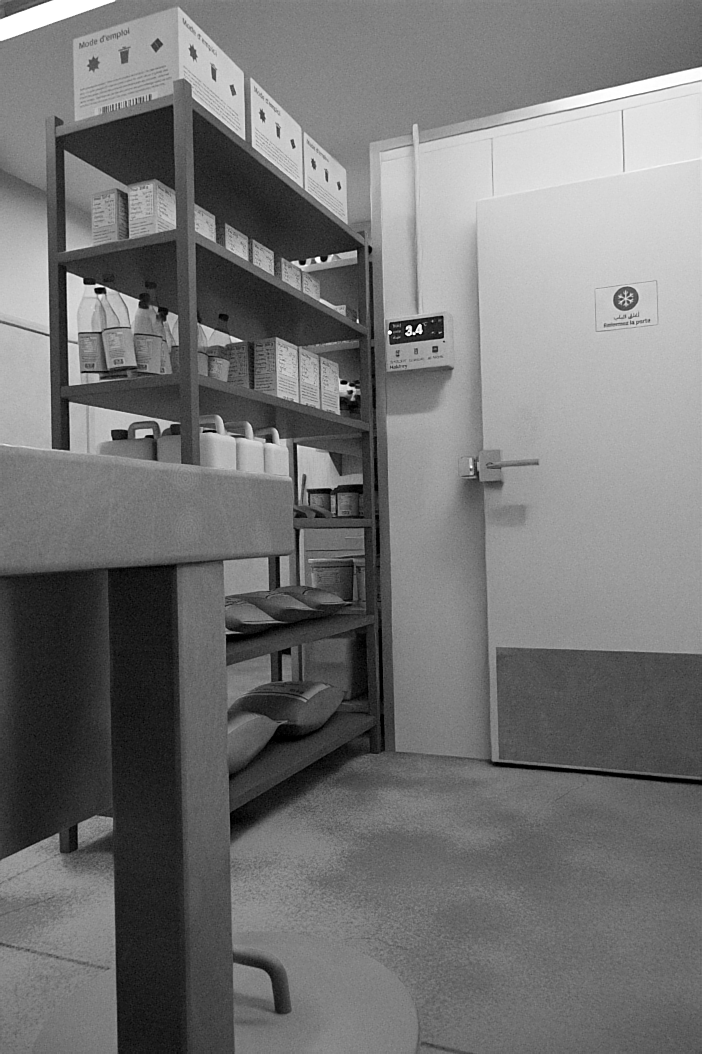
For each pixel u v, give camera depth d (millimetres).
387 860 2087
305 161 2815
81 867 2091
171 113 2104
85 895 1926
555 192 2804
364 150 4693
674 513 2648
